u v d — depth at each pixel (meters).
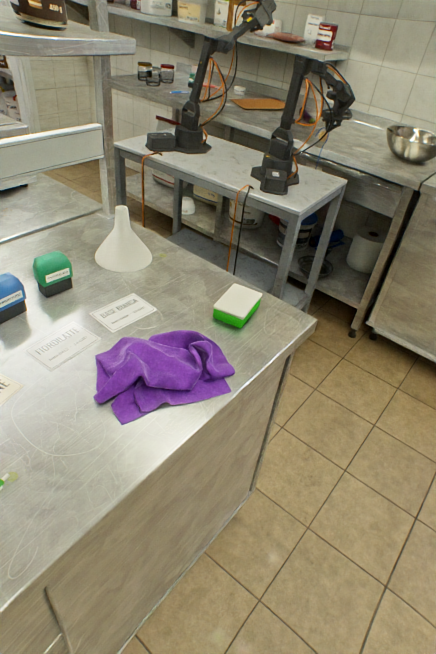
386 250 1.972
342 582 1.339
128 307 0.857
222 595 1.272
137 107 3.477
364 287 2.324
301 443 1.739
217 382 0.725
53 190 1.242
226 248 2.276
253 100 2.496
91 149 1.011
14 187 1.230
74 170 3.680
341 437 1.788
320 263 2.080
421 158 1.871
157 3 2.696
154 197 2.911
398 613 1.291
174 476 0.751
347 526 1.488
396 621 1.274
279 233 2.550
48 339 0.759
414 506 1.577
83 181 3.518
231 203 2.671
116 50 0.847
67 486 0.554
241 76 2.784
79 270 0.939
